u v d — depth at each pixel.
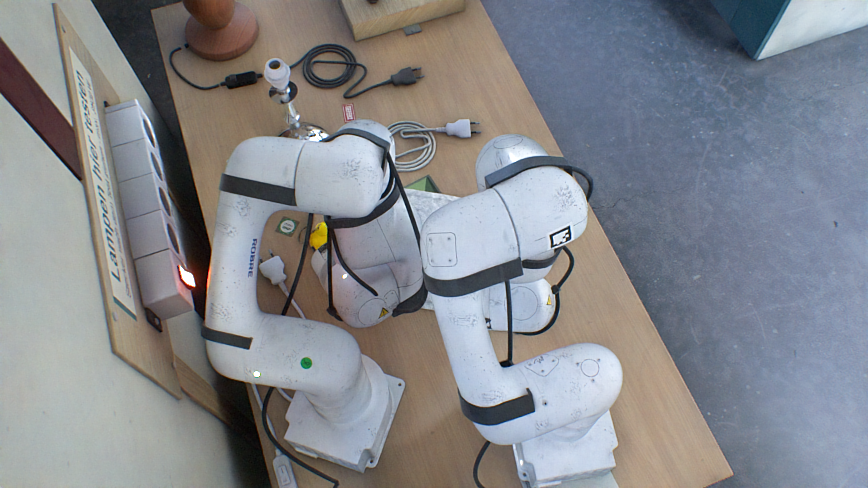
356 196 0.762
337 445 0.930
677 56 2.329
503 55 1.316
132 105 0.943
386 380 0.968
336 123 1.252
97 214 0.766
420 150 1.225
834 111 2.224
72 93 0.826
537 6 2.433
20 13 0.755
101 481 0.566
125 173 0.896
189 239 1.254
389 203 0.884
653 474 0.983
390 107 1.266
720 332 1.907
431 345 1.069
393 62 1.312
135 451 0.660
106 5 2.459
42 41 0.798
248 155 0.770
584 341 1.069
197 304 1.137
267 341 0.776
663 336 1.904
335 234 0.907
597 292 1.104
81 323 0.635
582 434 0.894
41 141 0.689
